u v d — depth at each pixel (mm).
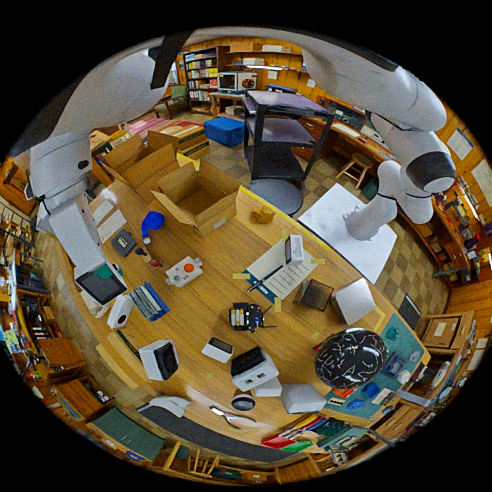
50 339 697
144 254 496
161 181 449
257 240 554
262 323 439
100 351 331
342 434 228
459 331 491
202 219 441
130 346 372
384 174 355
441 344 670
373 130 1030
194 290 498
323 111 701
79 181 109
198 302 488
